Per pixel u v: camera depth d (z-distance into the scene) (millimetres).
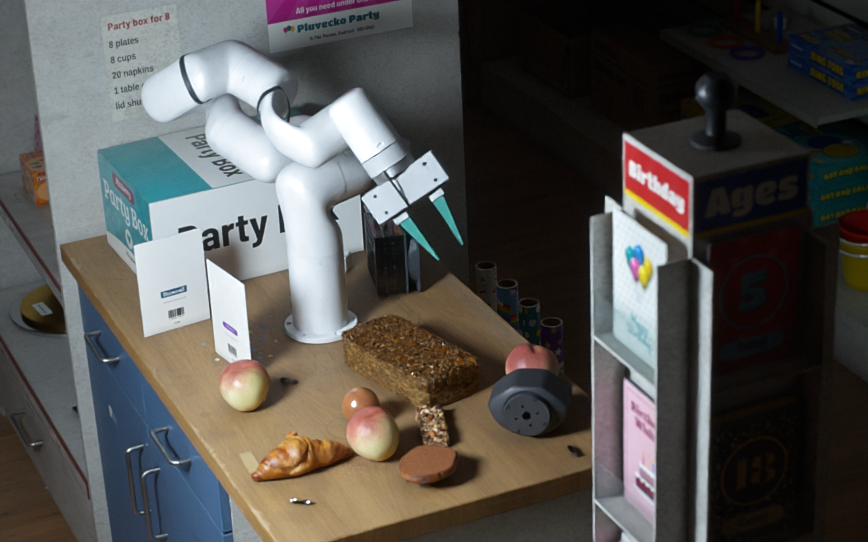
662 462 2501
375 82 4132
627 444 2643
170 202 3659
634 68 6168
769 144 2429
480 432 3252
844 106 5318
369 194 3304
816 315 2468
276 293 3729
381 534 3033
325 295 3524
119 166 3799
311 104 4095
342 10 4039
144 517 3914
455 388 3331
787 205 2421
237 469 3187
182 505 3596
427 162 3290
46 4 3792
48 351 4788
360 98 3276
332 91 4102
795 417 2528
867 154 5458
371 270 3735
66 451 4379
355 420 3169
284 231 3783
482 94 6954
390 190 3300
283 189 3446
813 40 5510
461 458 3184
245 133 3526
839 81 5378
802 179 2415
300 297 3534
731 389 2440
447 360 3347
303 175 3430
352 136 3285
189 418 3337
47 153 3910
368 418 3169
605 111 6423
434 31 4140
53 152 3914
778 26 5691
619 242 2504
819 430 2523
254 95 3435
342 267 3532
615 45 6257
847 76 5333
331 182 3450
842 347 5222
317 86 4084
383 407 3338
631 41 6271
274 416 3330
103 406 4033
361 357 3416
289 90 3443
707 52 5722
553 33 6570
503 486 3105
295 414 3332
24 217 4738
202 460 3388
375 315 3632
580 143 6352
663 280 2391
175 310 3610
